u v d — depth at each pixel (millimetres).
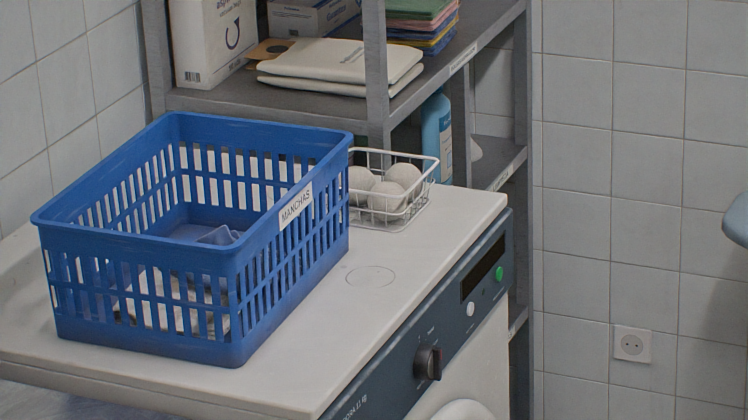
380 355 2566
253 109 3240
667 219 3853
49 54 3045
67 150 3134
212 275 2438
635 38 3715
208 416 2472
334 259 2758
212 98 3278
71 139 3140
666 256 3890
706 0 3619
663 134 3777
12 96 2964
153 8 3238
